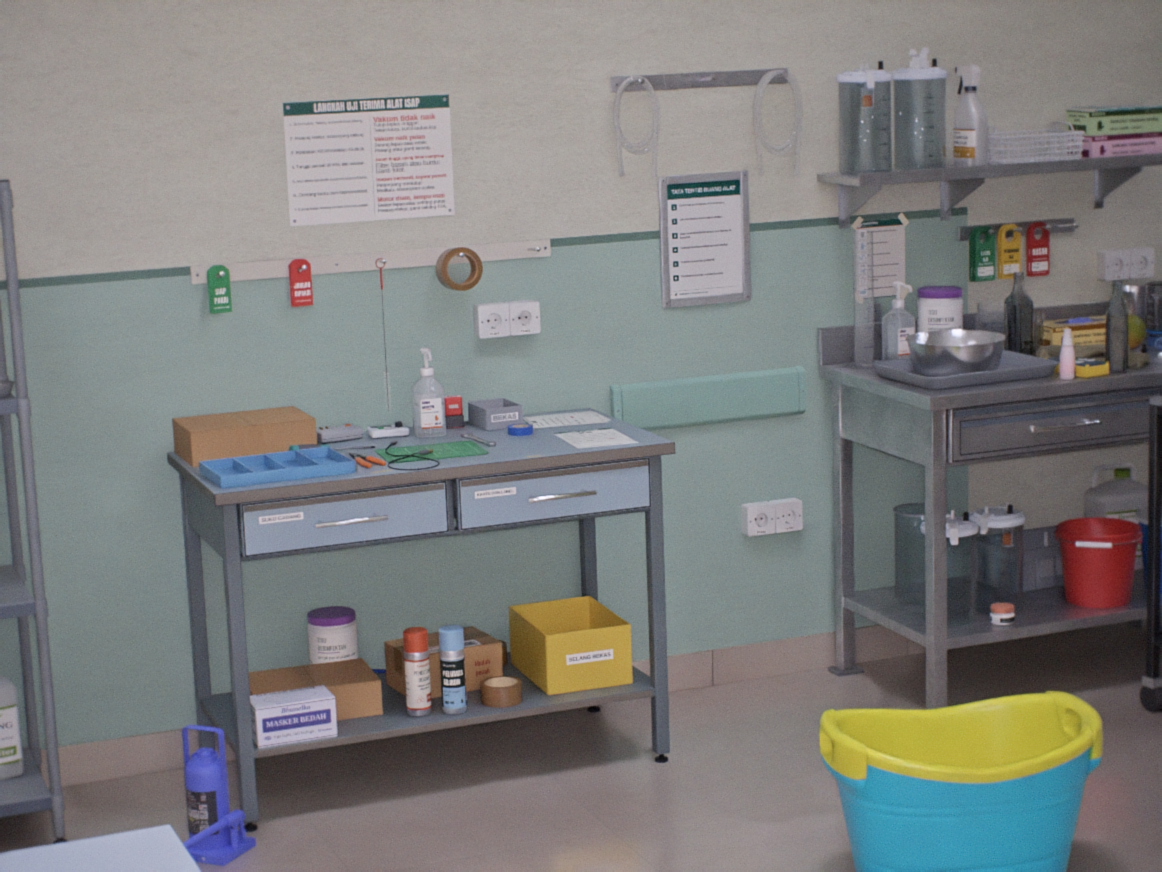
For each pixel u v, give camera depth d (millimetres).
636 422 5819
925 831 4496
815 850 4855
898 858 4535
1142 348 5996
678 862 4816
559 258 5688
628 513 5314
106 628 5421
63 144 5193
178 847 3085
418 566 5688
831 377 5930
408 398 5604
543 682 5413
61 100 5175
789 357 5975
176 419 5338
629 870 4782
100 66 5194
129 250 5289
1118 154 6055
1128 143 6063
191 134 5297
